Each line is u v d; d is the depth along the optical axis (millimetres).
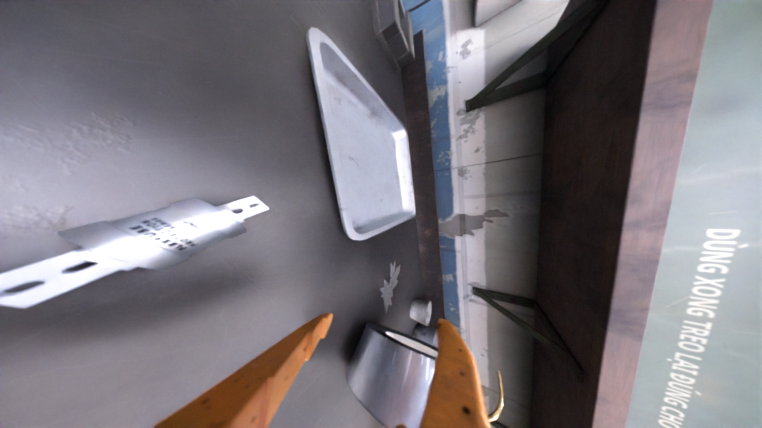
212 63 78
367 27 216
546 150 251
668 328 228
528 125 266
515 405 391
